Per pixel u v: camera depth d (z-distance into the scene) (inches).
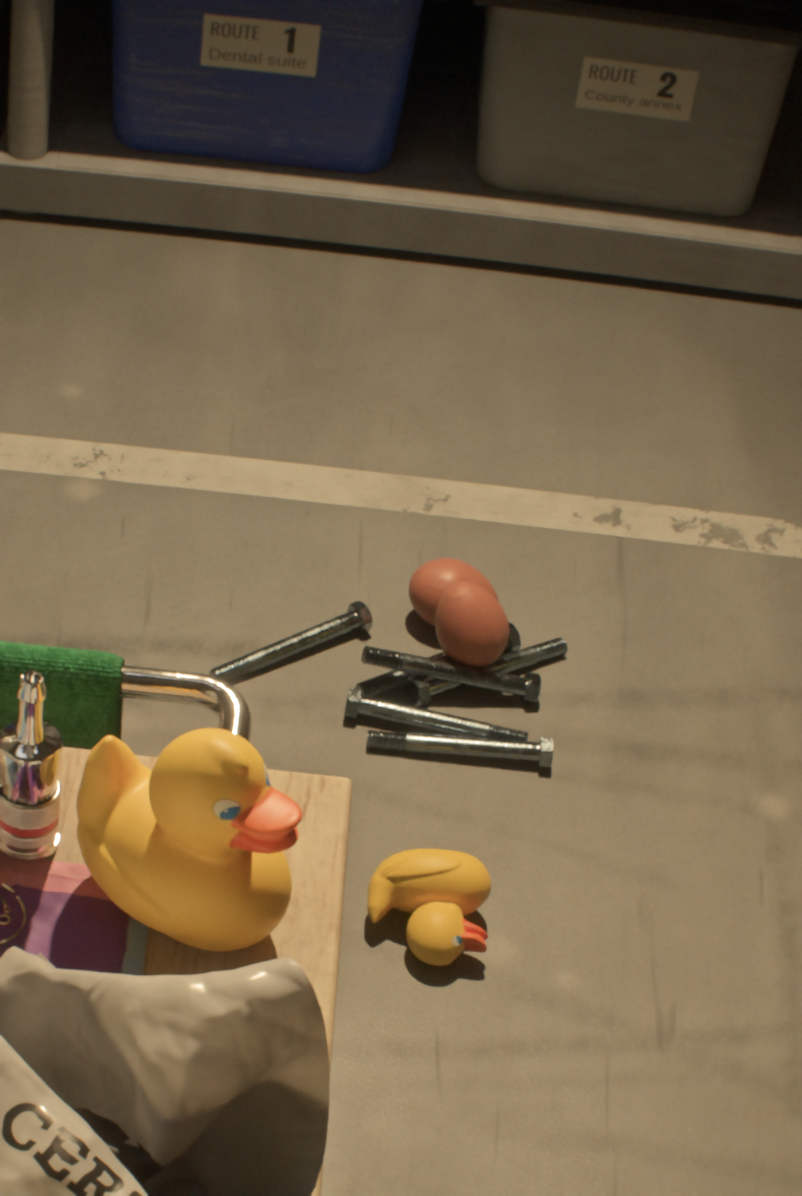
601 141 104.81
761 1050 82.33
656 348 105.44
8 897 42.14
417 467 99.15
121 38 102.76
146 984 37.02
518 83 103.01
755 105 102.98
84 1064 37.70
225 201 106.07
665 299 107.71
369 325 104.64
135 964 41.52
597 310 106.74
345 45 102.18
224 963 41.77
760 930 85.61
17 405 99.47
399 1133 79.02
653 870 86.90
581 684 92.32
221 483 97.51
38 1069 37.93
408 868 82.89
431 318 105.32
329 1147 78.45
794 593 96.51
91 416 99.41
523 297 106.84
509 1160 78.72
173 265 106.13
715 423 102.62
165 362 101.94
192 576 94.10
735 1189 78.73
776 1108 80.88
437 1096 80.05
